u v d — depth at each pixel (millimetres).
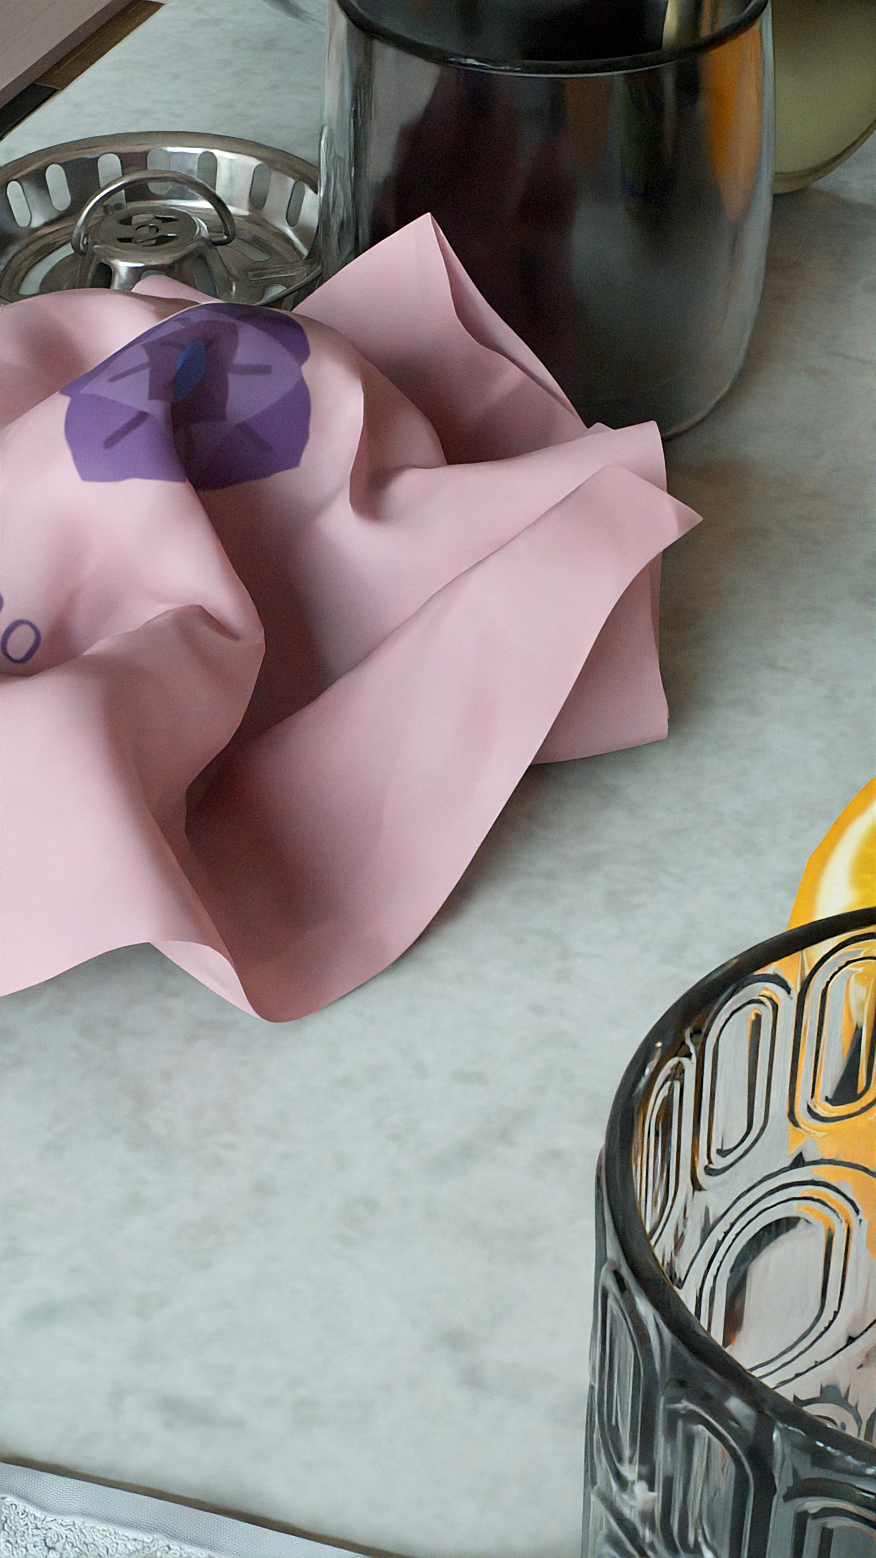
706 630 525
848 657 519
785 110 624
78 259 629
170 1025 448
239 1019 449
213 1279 408
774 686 513
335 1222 416
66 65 2765
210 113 684
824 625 526
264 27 720
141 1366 396
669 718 506
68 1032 447
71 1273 409
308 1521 377
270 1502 379
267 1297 406
